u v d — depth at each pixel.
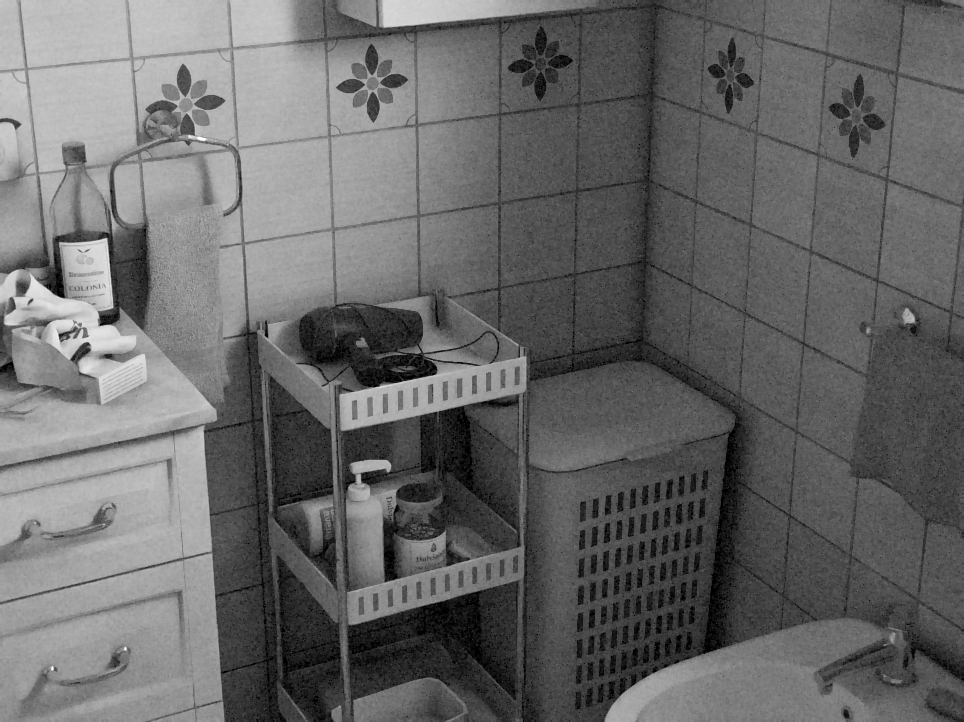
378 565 2.463
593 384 2.775
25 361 2.089
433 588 2.477
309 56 2.446
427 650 2.805
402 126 2.562
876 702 2.248
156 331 2.401
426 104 2.567
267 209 2.498
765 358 2.610
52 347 2.079
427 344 2.609
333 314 2.505
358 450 2.726
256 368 2.581
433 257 2.668
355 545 2.434
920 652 2.365
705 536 2.729
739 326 2.658
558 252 2.783
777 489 2.646
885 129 2.264
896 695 2.263
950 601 2.322
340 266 2.591
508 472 2.640
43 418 2.018
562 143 2.712
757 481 2.692
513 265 2.748
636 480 2.608
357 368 2.410
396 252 2.632
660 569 2.707
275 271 2.540
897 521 2.393
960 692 2.270
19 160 2.292
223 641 2.726
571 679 2.704
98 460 2.021
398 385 2.324
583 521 2.586
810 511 2.577
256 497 2.662
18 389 2.102
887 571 2.435
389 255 2.627
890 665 2.282
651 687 2.282
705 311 2.737
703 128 2.647
